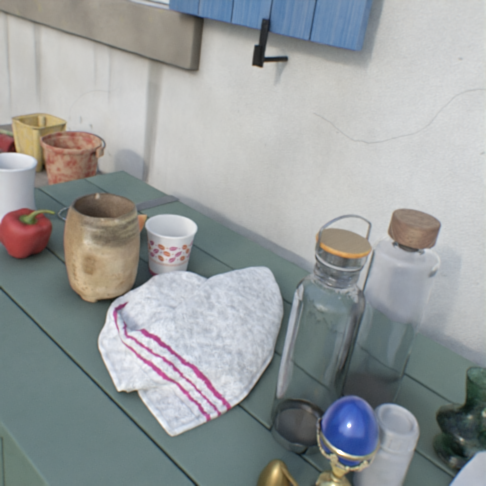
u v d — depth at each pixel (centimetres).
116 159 169.5
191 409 62.6
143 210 111.4
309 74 112.4
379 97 102.5
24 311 76.6
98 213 83.6
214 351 67.2
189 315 69.2
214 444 59.0
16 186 93.1
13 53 202.1
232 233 106.8
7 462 68.8
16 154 98.4
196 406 63.1
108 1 149.2
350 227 113.5
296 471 57.2
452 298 101.0
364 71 103.5
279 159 123.1
